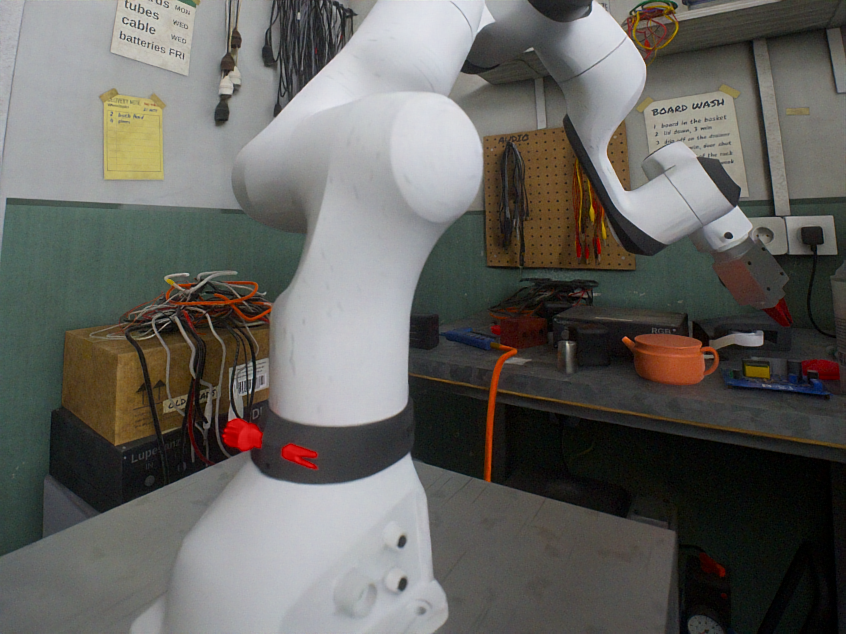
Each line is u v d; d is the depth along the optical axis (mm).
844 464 845
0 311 865
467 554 367
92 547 365
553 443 1219
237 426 331
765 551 927
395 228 311
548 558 359
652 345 658
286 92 1552
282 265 1468
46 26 979
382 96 333
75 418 851
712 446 1014
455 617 301
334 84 426
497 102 1445
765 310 683
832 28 973
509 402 757
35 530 861
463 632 288
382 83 429
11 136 911
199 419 863
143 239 1118
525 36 536
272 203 389
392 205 302
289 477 303
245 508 296
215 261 1275
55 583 322
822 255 947
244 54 1423
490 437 698
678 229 642
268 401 366
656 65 1193
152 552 364
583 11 516
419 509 326
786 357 744
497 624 294
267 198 391
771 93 1024
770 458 949
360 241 317
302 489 299
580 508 427
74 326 971
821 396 564
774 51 1042
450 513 427
